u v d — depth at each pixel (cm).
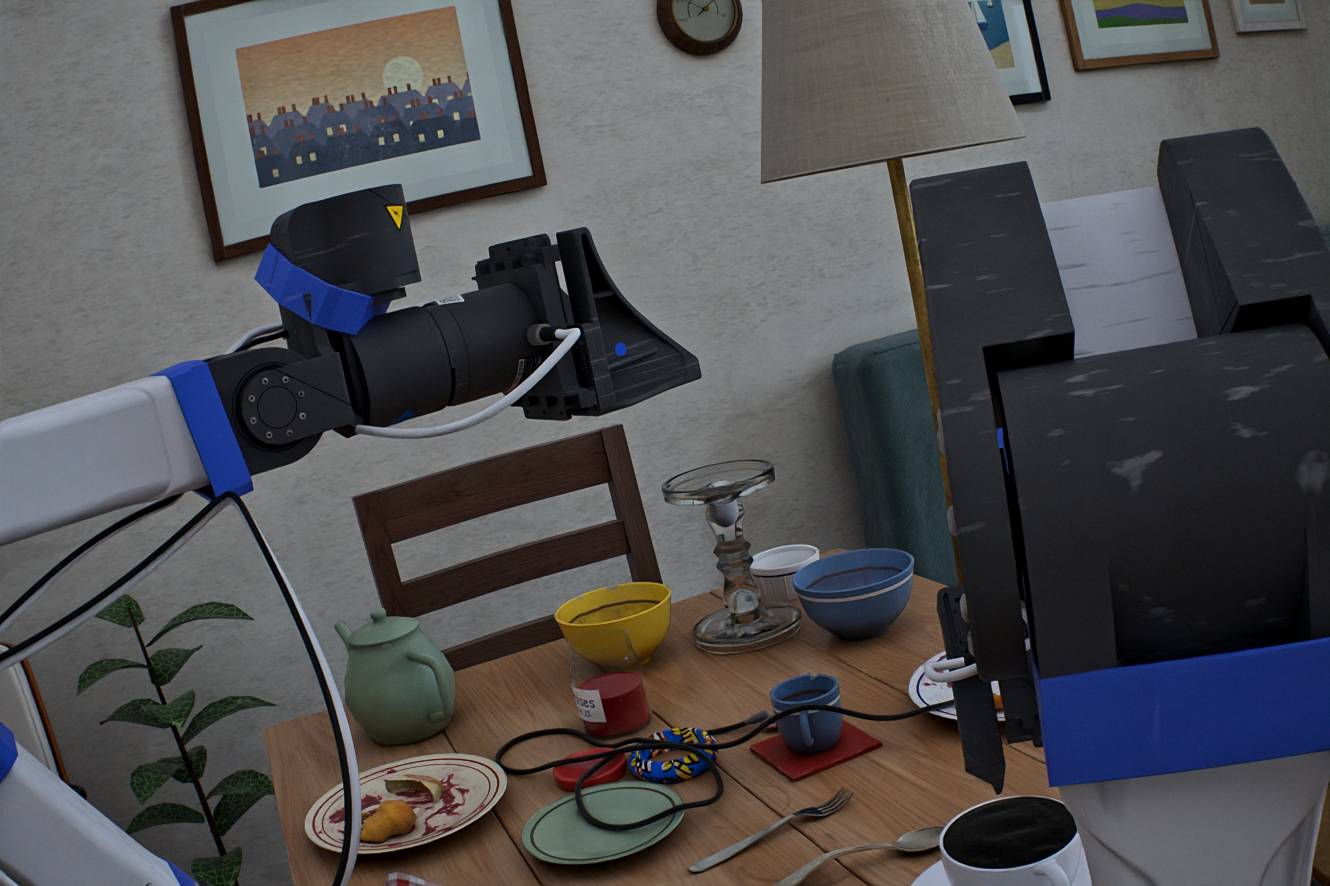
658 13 218.2
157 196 188.0
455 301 63.7
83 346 185.5
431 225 207.2
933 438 224.2
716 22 221.4
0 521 49.1
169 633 195.4
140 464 52.9
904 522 223.7
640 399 67.8
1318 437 20.3
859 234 239.7
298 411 56.2
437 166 205.2
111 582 190.6
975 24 149.4
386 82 200.1
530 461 175.5
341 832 105.0
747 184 229.4
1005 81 248.8
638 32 218.1
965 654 61.1
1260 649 20.5
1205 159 26.0
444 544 213.5
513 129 209.8
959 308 24.7
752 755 109.4
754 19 226.7
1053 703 21.8
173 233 189.8
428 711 125.8
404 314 62.1
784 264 234.0
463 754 116.5
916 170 243.5
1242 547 20.7
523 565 175.3
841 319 239.9
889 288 243.5
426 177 204.7
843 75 143.2
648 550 180.1
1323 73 292.9
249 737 202.3
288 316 60.7
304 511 203.3
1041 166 255.8
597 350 65.4
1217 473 20.7
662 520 229.2
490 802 105.2
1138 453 21.2
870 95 142.2
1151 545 21.0
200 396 53.7
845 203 237.9
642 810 100.8
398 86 201.0
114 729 192.4
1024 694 60.2
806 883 85.8
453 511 171.7
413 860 100.0
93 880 51.4
